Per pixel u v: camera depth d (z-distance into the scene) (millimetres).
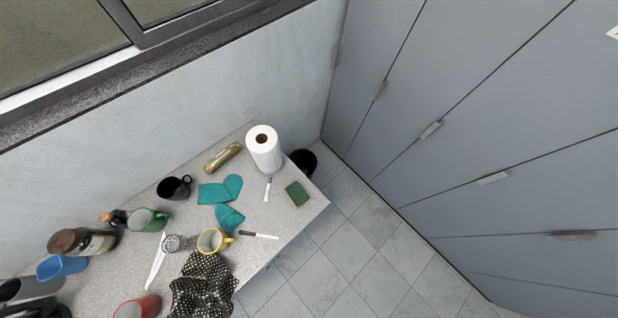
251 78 807
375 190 1710
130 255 725
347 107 1288
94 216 753
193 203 811
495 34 562
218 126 872
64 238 593
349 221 1674
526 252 933
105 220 645
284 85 990
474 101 707
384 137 1195
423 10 655
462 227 1163
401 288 1489
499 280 1204
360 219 1685
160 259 720
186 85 638
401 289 1486
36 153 493
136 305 654
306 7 747
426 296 1475
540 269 933
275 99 1021
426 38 699
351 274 1512
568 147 592
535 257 913
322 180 1814
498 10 529
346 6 895
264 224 790
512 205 841
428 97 828
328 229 1640
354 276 1508
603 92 482
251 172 878
